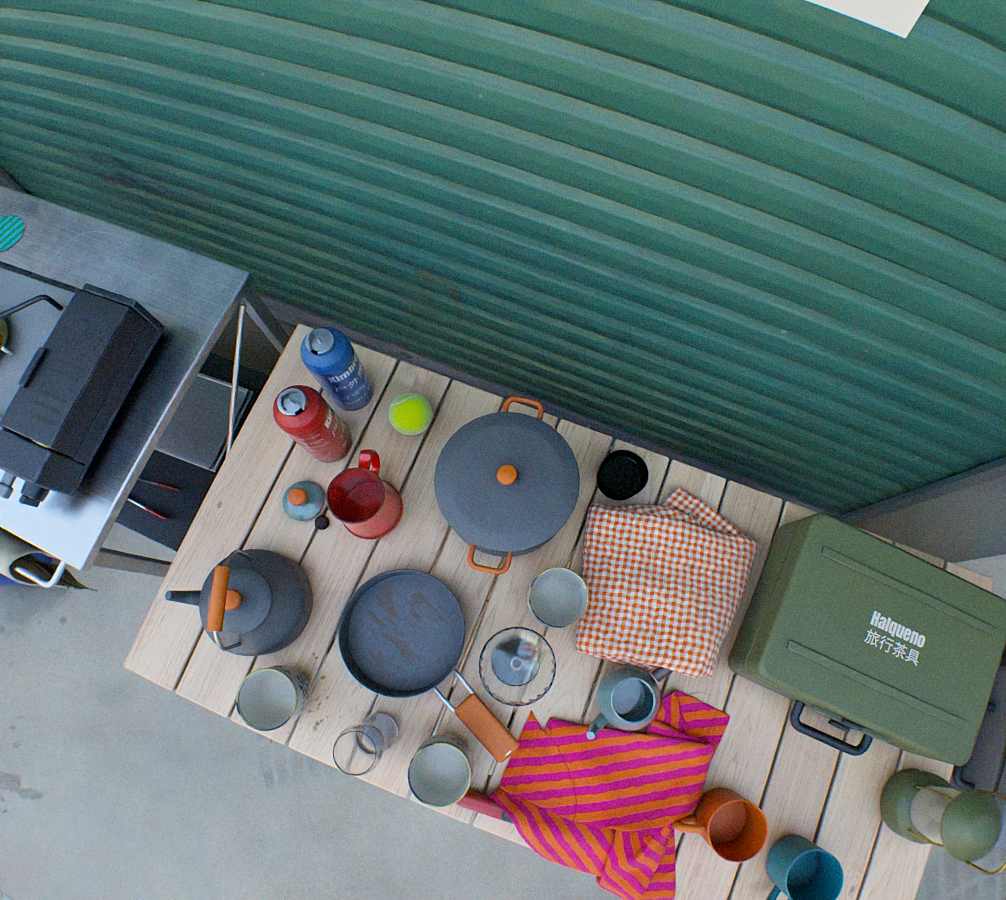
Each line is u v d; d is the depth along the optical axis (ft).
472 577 2.969
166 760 4.758
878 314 2.698
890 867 2.607
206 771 4.745
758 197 2.363
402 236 3.702
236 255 4.994
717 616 2.738
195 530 3.011
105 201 4.923
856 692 2.468
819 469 4.522
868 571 2.600
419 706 2.803
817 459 4.329
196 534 3.006
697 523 2.974
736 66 1.879
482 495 2.681
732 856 2.462
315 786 4.738
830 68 1.776
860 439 3.827
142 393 2.861
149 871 4.504
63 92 3.499
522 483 2.696
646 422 4.925
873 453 3.901
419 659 2.848
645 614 2.771
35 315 2.729
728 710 2.813
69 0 2.637
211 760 4.770
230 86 2.970
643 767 2.697
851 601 2.574
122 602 5.105
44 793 4.637
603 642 2.753
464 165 2.884
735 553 2.905
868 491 4.498
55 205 3.166
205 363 4.619
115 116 3.580
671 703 2.796
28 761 4.705
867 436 3.800
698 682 2.848
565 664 2.864
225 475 3.091
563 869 4.594
